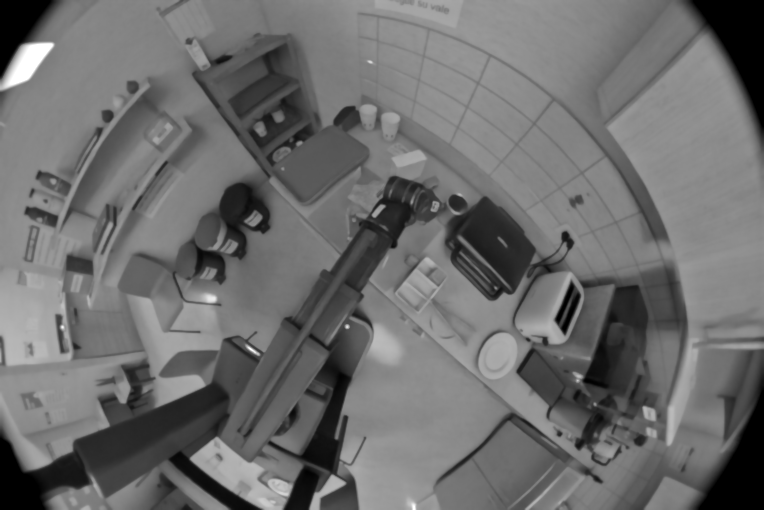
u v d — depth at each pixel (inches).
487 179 25.52
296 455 14.02
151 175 21.61
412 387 54.49
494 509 19.31
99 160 12.08
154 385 48.81
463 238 22.56
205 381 37.14
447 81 17.28
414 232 27.39
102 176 14.38
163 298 42.05
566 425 15.34
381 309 59.76
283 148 52.53
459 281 26.16
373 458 48.09
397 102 25.89
